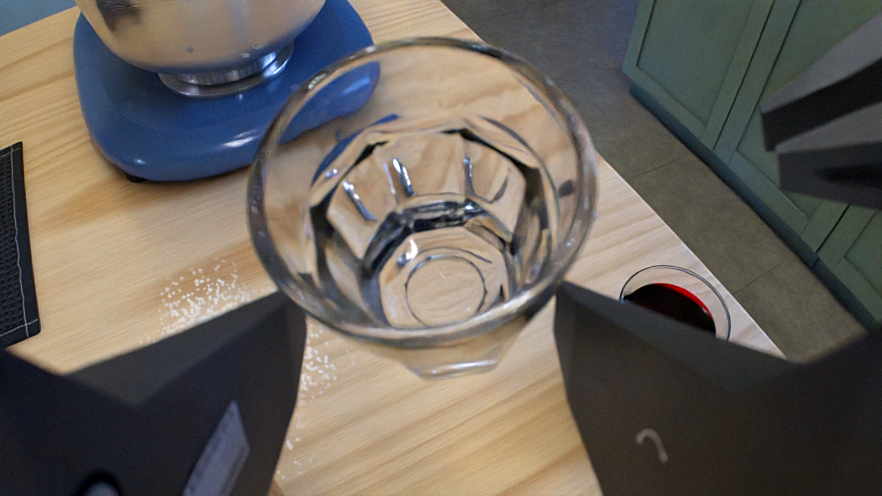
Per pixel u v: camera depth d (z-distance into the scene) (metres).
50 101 0.494
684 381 0.066
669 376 0.069
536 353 0.363
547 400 0.345
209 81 0.436
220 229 0.411
